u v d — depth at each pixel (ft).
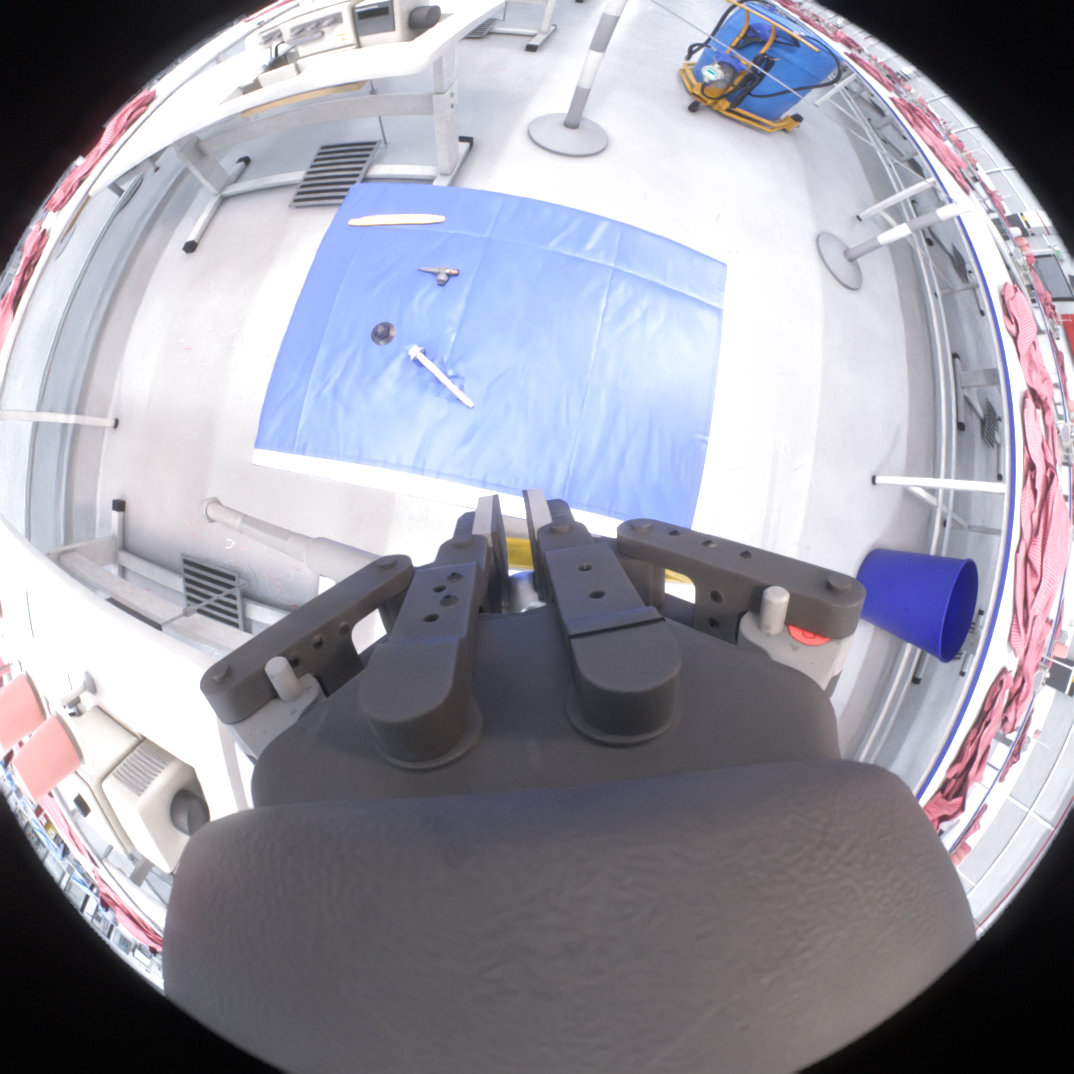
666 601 0.333
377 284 1.304
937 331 3.580
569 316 1.415
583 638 0.165
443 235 1.309
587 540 0.309
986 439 4.725
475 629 0.218
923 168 3.736
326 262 1.256
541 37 2.709
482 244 1.335
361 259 1.278
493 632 0.223
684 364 1.492
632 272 1.422
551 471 1.474
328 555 0.525
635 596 0.202
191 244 2.693
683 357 1.488
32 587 0.907
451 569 0.255
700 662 0.178
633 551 0.304
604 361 1.453
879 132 3.589
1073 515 3.554
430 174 3.093
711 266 1.449
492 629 0.226
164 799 0.996
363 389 1.353
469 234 1.322
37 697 0.455
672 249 1.421
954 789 2.003
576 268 1.394
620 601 0.200
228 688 0.179
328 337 1.307
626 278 1.423
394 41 0.862
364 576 0.298
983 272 1.628
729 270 1.471
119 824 0.690
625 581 0.217
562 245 1.375
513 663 0.197
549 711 0.165
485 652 0.208
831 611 0.191
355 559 0.508
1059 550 1.490
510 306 1.384
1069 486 3.495
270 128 1.847
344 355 1.325
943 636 3.317
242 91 0.750
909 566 3.570
